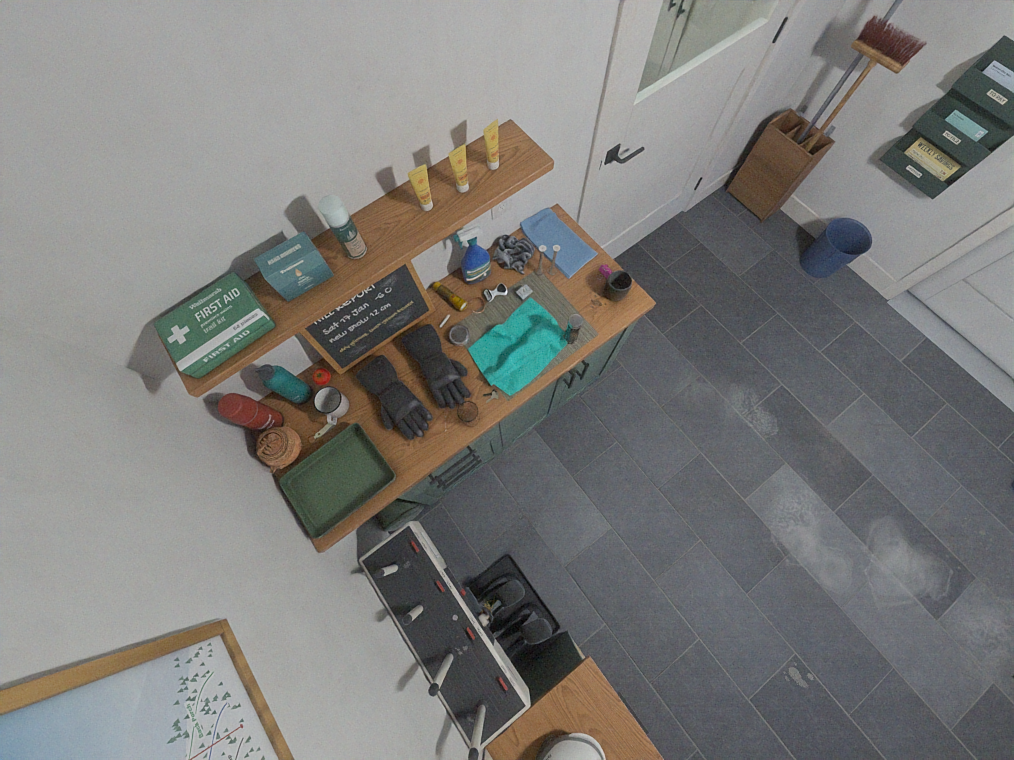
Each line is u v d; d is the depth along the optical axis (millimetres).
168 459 965
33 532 587
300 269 979
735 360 2415
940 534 2091
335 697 949
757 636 1988
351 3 748
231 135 794
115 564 671
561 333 1517
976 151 1767
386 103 936
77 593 588
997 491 2142
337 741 862
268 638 879
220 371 989
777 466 2224
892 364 2372
